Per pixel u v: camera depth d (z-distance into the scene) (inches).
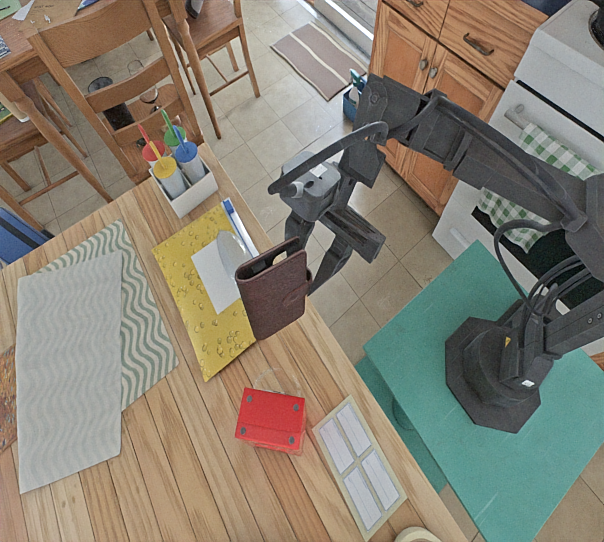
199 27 66.59
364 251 13.12
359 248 13.20
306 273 15.63
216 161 26.96
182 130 23.47
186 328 20.59
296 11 100.19
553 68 32.56
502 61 38.52
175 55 92.53
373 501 16.67
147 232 24.18
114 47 36.56
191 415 18.72
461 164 11.66
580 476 47.23
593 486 46.70
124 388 19.41
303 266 13.59
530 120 36.34
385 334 27.57
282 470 17.43
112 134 44.17
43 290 22.20
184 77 88.30
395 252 63.49
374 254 12.94
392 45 51.96
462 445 23.90
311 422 18.38
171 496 17.10
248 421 15.08
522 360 20.91
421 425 24.54
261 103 82.95
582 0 33.86
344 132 77.67
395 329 27.72
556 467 23.21
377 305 59.01
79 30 33.88
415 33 46.86
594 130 32.85
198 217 24.61
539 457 23.48
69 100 85.40
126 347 20.39
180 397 19.16
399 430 49.77
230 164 74.48
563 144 33.25
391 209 67.82
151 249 23.17
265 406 15.40
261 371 19.66
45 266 23.15
